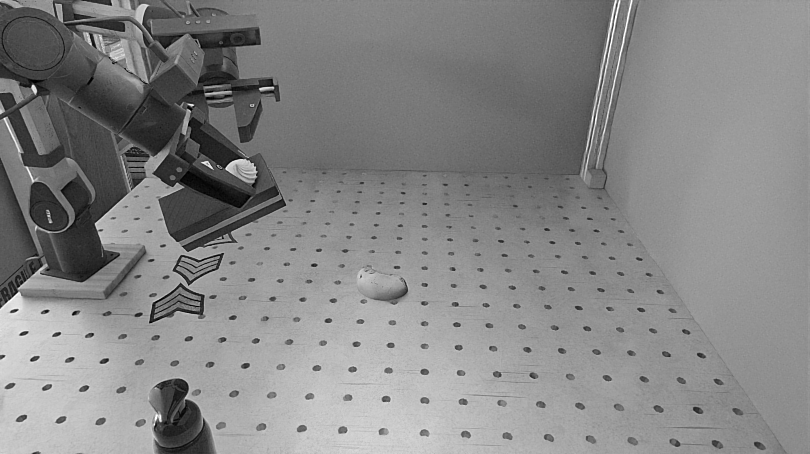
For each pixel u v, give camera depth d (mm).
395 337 791
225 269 943
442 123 1266
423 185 1258
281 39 1183
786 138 635
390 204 1170
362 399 687
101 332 795
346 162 1326
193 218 547
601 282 920
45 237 869
